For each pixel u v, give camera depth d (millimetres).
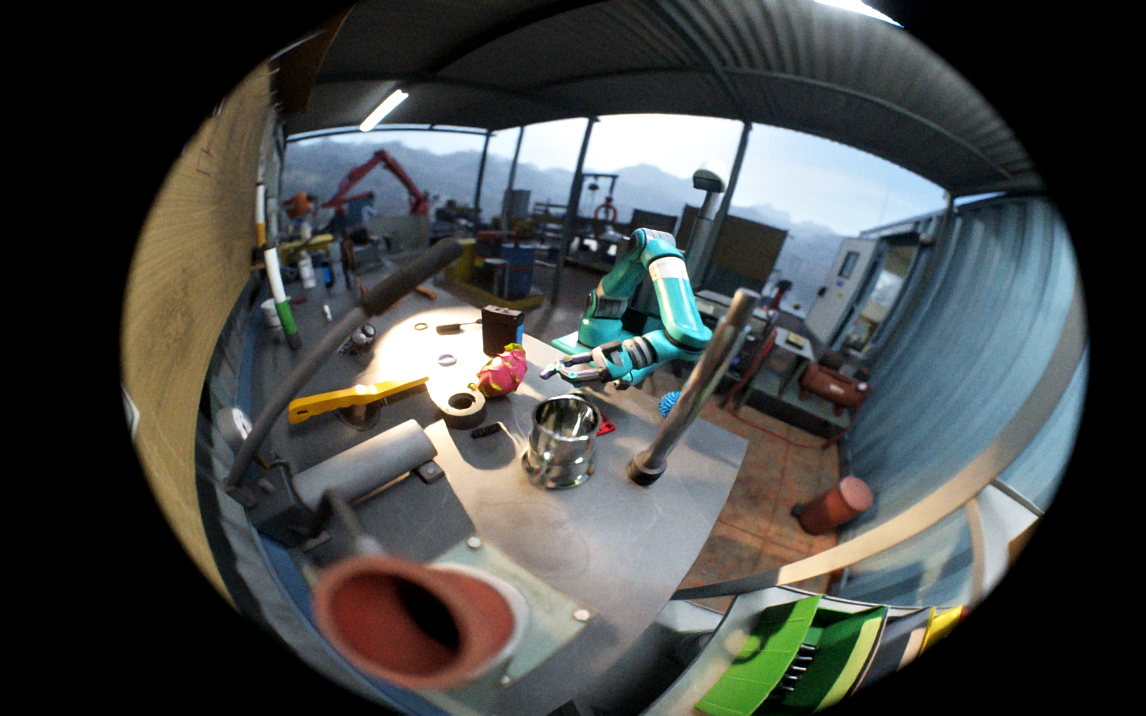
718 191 566
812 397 1741
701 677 94
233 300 259
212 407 142
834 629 108
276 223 1272
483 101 1500
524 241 7526
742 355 1698
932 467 602
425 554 204
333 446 286
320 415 324
